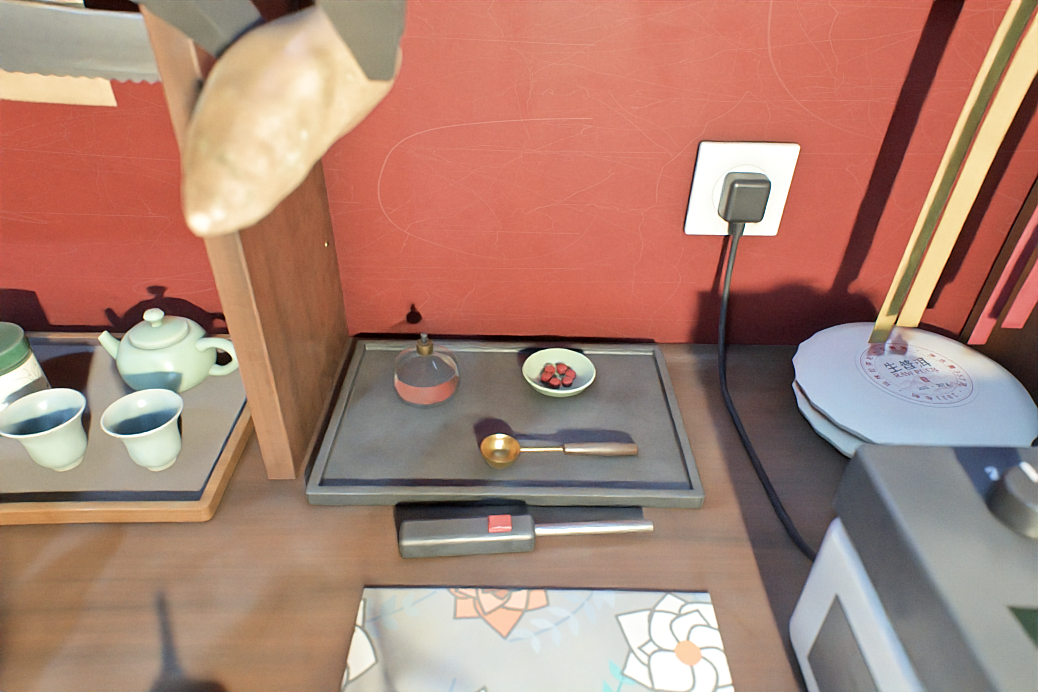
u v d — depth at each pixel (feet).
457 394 2.022
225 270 1.406
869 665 1.091
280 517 1.662
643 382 2.101
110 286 2.179
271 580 1.519
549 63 1.815
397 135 1.917
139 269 2.146
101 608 1.452
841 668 1.174
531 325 2.290
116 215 2.042
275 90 0.927
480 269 2.164
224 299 1.445
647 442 1.881
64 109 1.866
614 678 1.355
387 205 2.035
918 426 1.770
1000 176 2.021
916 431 1.762
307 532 1.628
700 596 1.513
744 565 1.595
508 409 1.973
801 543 1.613
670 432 1.918
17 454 1.770
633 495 1.696
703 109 1.892
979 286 2.235
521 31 1.770
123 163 1.952
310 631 1.423
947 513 1.031
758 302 2.254
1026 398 1.893
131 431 1.719
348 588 1.508
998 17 1.778
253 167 0.858
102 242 2.092
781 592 1.539
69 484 1.692
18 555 1.556
